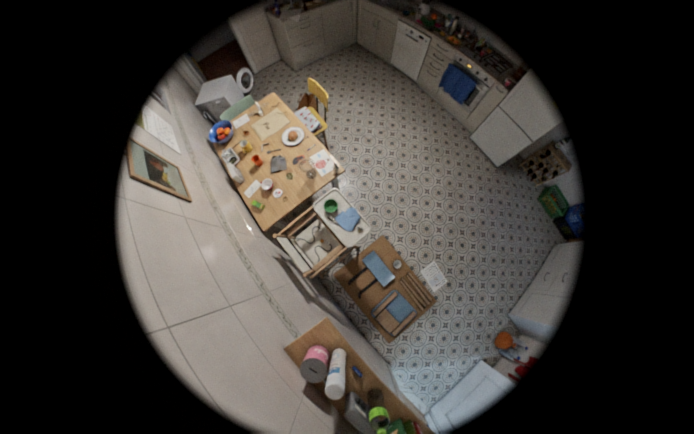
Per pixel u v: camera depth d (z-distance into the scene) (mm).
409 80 2630
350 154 2306
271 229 1678
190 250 534
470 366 1729
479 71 1643
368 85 2588
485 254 2026
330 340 629
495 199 2183
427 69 2197
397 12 1830
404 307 1884
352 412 478
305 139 1506
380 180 2227
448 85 2043
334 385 411
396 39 2177
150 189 491
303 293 1267
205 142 1417
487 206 2161
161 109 867
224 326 457
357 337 1609
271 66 2730
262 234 1353
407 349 1800
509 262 1999
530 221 2117
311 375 510
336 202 1336
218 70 2772
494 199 2183
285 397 436
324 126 1883
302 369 515
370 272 1984
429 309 1897
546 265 1879
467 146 2355
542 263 1985
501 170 2281
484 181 2238
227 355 391
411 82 2620
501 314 1858
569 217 1874
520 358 1513
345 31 2475
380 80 2618
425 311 1886
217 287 546
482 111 1983
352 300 1925
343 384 424
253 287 755
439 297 1924
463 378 1683
